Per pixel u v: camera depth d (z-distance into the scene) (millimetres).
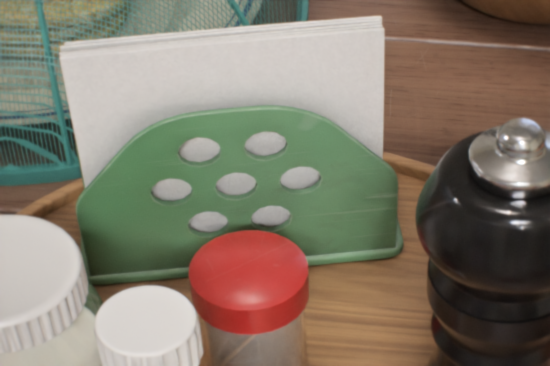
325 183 567
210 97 539
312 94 544
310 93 543
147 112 542
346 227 588
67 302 478
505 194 383
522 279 387
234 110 533
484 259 386
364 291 590
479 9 776
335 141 550
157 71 527
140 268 594
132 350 379
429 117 723
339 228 588
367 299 586
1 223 502
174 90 535
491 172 382
